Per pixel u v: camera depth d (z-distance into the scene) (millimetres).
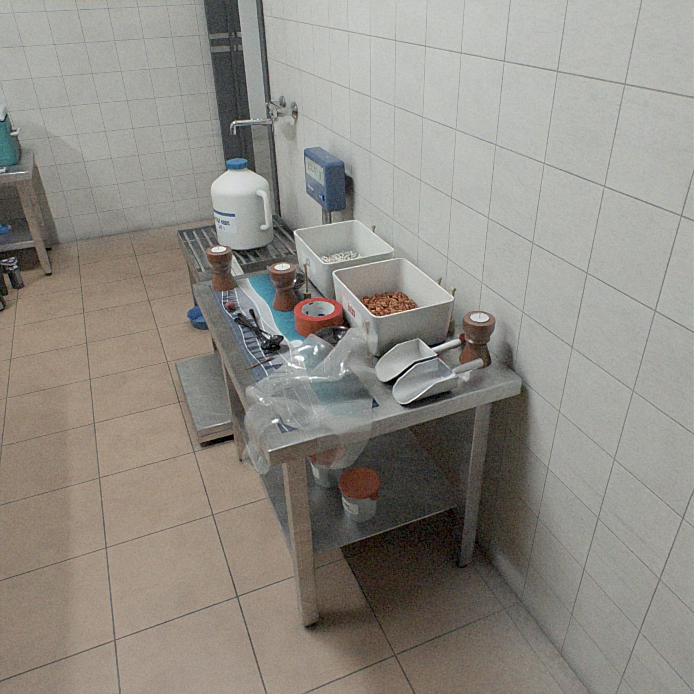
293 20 2099
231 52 3385
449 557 1645
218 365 2326
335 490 1585
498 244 1270
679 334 896
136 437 2102
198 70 3476
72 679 1387
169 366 2475
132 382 2385
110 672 1399
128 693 1357
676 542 994
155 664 1412
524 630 1460
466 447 1404
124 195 3650
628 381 1013
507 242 1239
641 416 1004
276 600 1547
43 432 2138
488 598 1536
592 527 1191
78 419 2196
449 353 1359
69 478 1940
